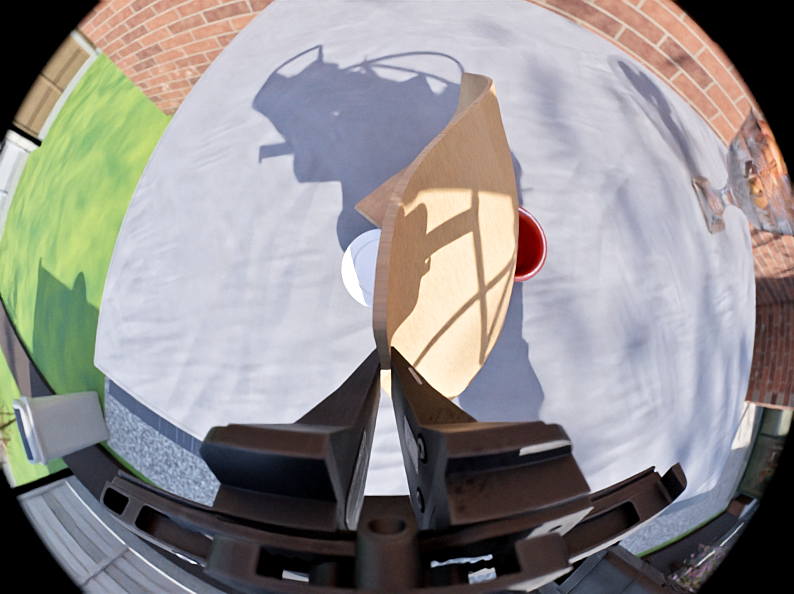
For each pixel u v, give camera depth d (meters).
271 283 0.286
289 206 0.292
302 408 0.276
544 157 0.296
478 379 0.277
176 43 0.580
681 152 0.303
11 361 0.973
